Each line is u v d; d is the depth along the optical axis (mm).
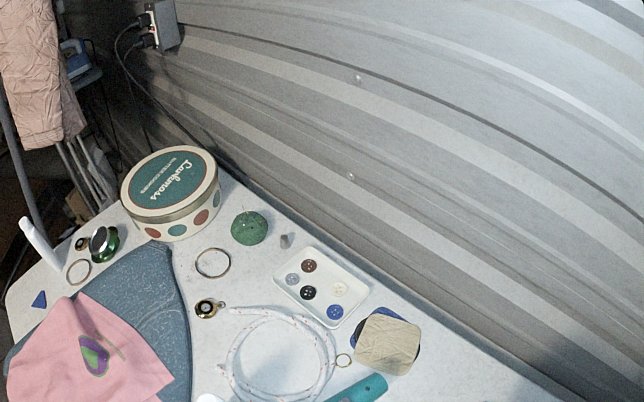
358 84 380
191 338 440
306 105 438
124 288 471
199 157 613
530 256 312
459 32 243
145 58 752
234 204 627
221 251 547
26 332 400
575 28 176
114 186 1716
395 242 469
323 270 524
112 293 461
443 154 332
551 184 271
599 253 241
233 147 655
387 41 300
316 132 456
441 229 418
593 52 168
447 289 440
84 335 374
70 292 474
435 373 402
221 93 572
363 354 425
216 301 485
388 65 316
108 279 471
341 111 401
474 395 372
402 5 264
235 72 507
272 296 494
